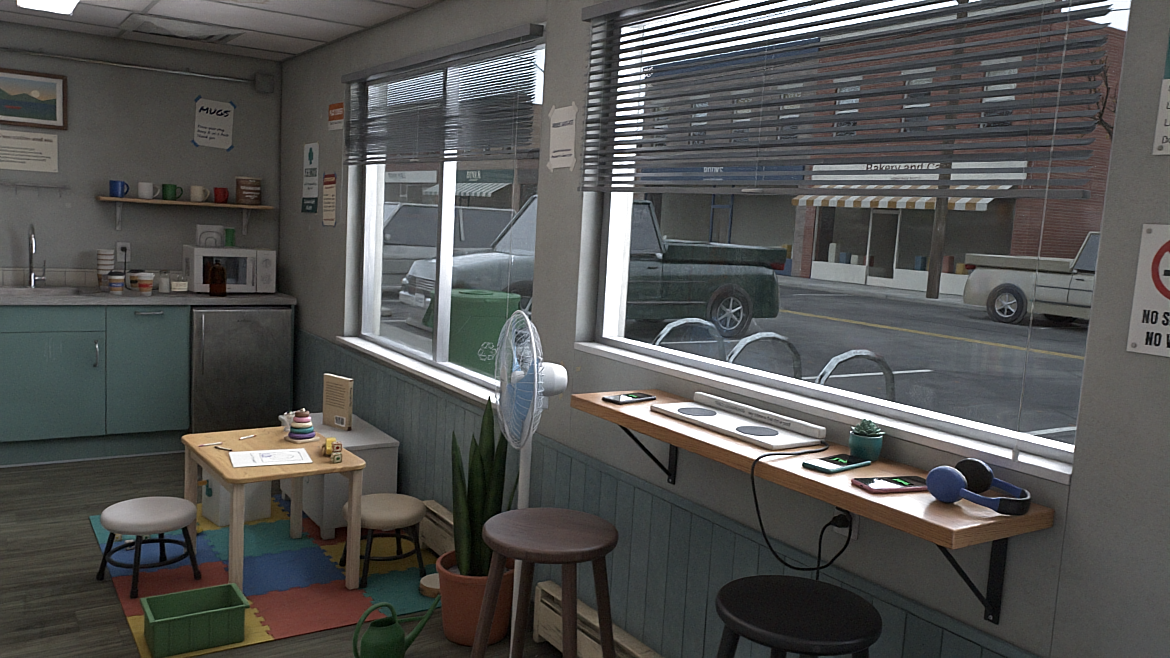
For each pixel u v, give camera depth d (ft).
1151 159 5.263
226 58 18.939
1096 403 5.537
